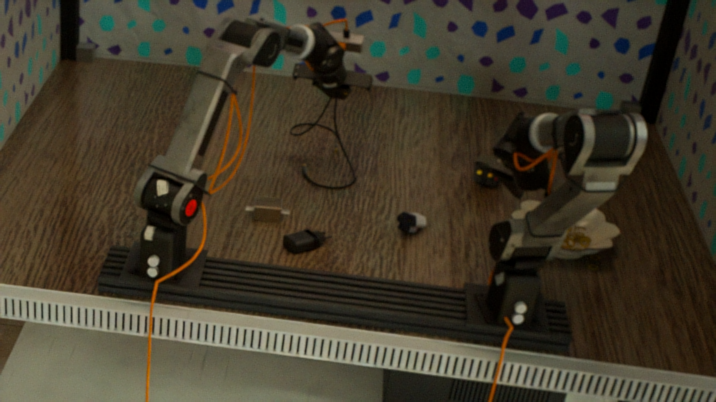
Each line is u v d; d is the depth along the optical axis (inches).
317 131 96.40
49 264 78.47
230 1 103.06
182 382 100.91
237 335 73.69
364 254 80.24
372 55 103.28
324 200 86.53
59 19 105.77
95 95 101.64
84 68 106.69
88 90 102.52
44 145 93.33
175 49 106.90
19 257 79.16
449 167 91.55
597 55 98.76
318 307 72.97
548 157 72.43
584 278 78.32
